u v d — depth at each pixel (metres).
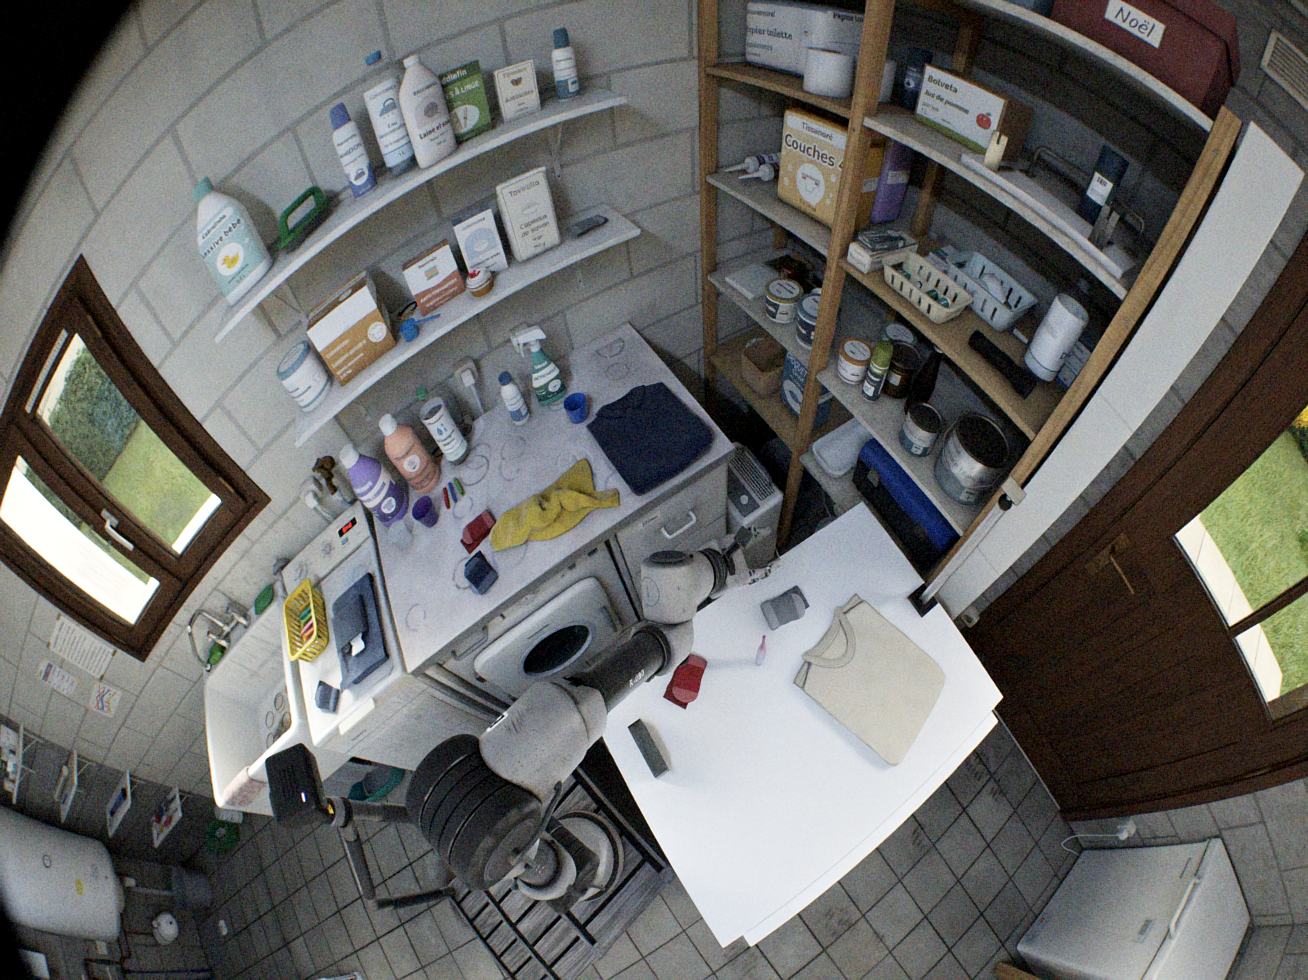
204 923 1.001
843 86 0.682
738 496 1.661
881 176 0.908
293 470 0.915
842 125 0.780
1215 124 0.173
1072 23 0.254
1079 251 0.481
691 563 0.641
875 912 1.522
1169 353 0.422
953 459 1.016
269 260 0.478
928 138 0.616
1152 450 0.773
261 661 1.073
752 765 0.934
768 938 1.485
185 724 0.907
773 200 1.063
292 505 0.975
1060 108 0.528
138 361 0.327
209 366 0.532
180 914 0.872
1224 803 0.794
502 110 0.625
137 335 0.297
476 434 1.248
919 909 1.519
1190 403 0.629
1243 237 0.228
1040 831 1.621
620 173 1.020
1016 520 0.872
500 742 0.374
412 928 1.367
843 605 1.083
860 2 0.676
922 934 1.475
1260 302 0.374
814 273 1.478
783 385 1.605
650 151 1.013
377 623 0.993
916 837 1.641
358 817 0.580
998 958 1.402
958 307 0.811
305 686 0.928
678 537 1.425
